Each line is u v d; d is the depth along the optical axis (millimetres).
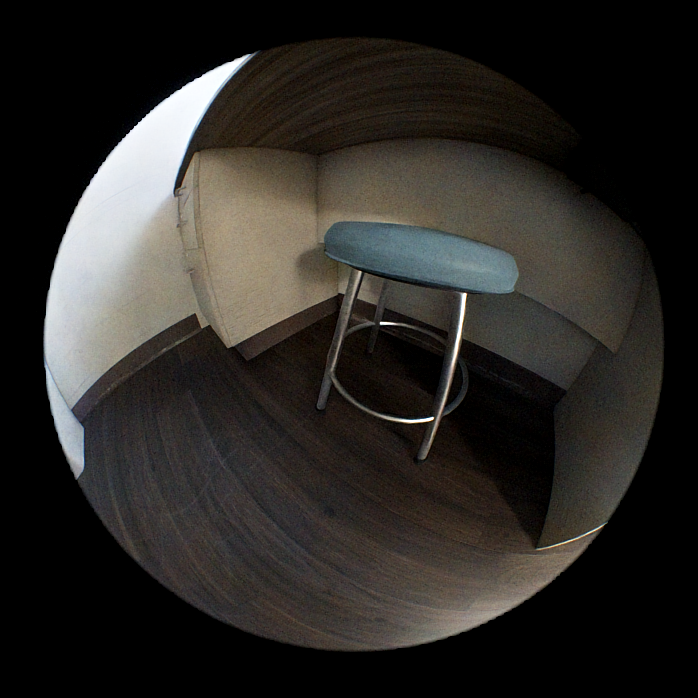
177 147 212
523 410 469
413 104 126
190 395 480
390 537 239
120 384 414
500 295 476
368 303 825
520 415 455
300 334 789
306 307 783
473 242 153
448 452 395
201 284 470
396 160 348
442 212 372
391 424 471
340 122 225
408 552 205
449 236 154
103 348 312
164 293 569
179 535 128
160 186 291
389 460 390
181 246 550
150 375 509
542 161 116
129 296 404
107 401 309
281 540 218
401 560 190
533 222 236
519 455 345
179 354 638
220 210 341
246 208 398
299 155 406
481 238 347
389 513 285
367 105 151
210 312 526
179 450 321
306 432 443
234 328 546
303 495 312
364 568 180
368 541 233
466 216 340
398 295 723
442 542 211
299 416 480
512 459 341
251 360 646
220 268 428
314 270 730
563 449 269
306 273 704
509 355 532
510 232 290
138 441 276
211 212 323
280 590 108
